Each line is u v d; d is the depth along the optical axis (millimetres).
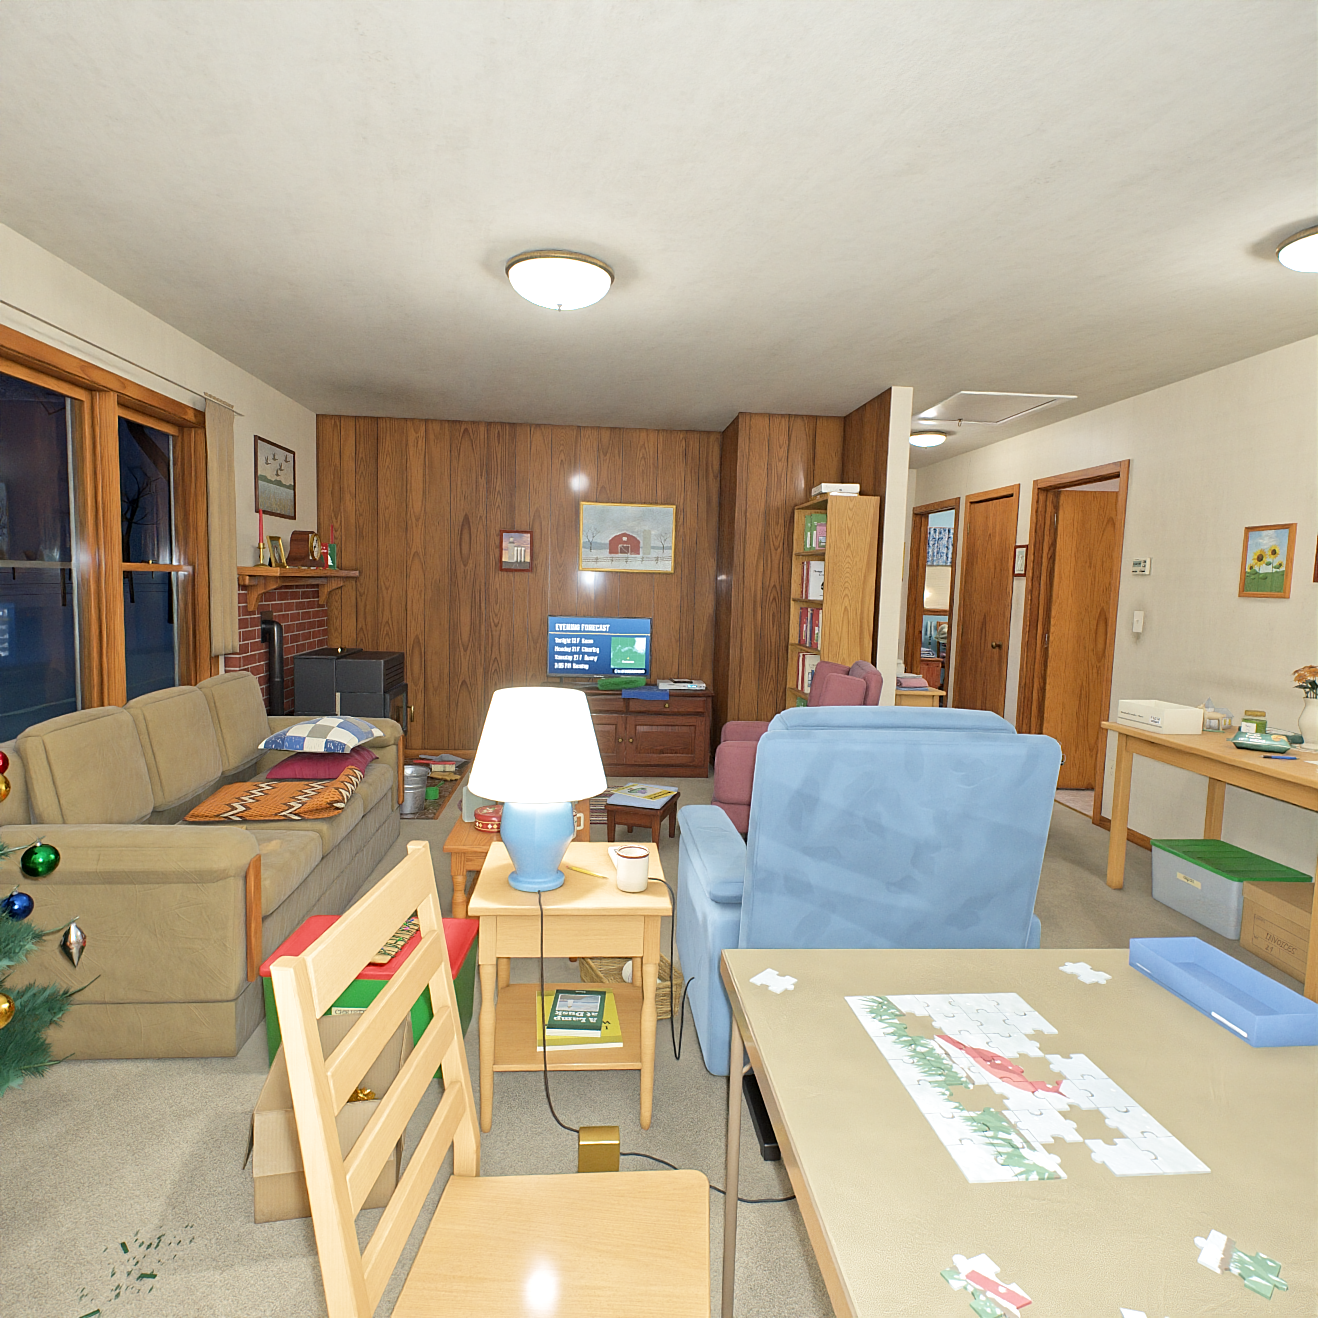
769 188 2299
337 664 4891
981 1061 1117
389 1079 2111
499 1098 2142
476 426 5855
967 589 6537
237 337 3934
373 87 1881
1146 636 4444
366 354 4163
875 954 1437
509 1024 2180
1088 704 5623
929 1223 835
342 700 4913
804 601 5062
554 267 2777
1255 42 1655
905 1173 904
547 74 1812
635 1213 1177
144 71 1853
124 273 3127
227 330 3825
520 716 1926
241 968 2274
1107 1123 997
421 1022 2194
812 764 1798
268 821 2989
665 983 2513
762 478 5331
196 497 4156
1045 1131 977
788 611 5424
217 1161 1892
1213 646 3973
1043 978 1368
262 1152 1686
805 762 1796
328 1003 880
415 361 4269
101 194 2471
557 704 1941
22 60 1832
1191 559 4129
